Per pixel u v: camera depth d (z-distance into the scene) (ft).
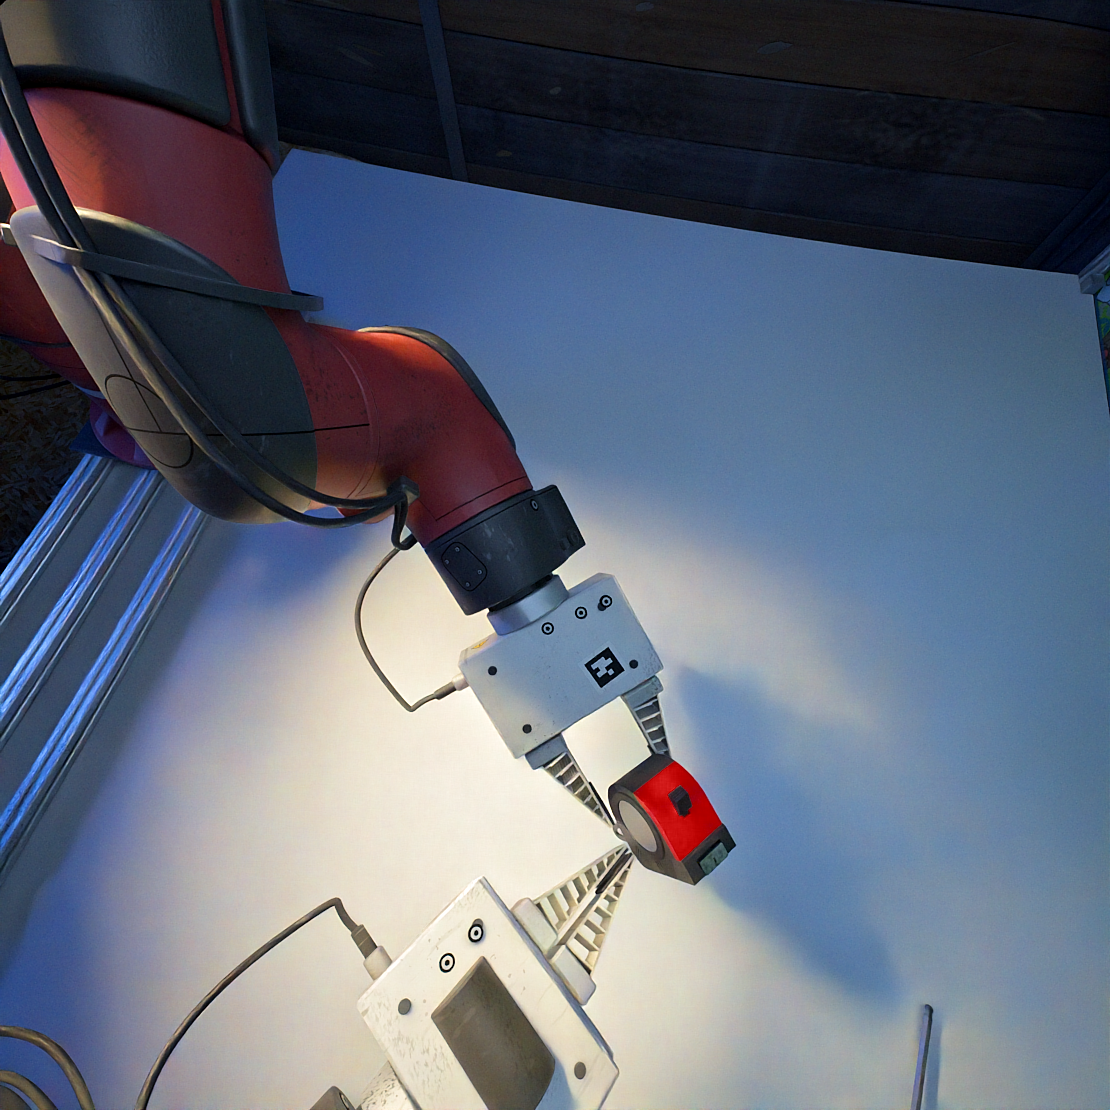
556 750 1.121
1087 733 1.820
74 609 1.866
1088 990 1.562
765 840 1.683
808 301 2.527
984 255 4.985
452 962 0.855
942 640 1.931
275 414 0.613
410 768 1.747
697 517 2.100
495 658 1.056
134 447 2.039
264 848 1.656
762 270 2.597
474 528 0.969
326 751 1.762
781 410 2.295
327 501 0.672
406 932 1.580
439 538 0.991
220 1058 1.476
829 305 2.519
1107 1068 1.498
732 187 4.867
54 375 2.017
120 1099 1.445
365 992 0.806
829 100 4.186
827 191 4.744
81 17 0.437
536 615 1.041
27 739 1.767
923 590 2.001
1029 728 1.822
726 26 3.938
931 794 1.740
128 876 1.628
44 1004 1.517
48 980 1.537
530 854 1.659
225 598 1.951
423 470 0.916
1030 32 3.680
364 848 1.659
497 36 4.272
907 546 2.067
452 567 1.005
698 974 1.553
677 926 1.595
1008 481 2.178
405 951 0.848
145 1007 1.515
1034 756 1.790
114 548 1.957
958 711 1.839
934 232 4.889
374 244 2.623
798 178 4.697
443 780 1.735
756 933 1.592
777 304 2.518
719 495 2.138
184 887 1.618
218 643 1.889
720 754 1.776
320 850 1.656
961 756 1.785
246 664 1.863
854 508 2.125
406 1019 0.800
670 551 2.045
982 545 2.072
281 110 5.163
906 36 3.810
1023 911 1.628
